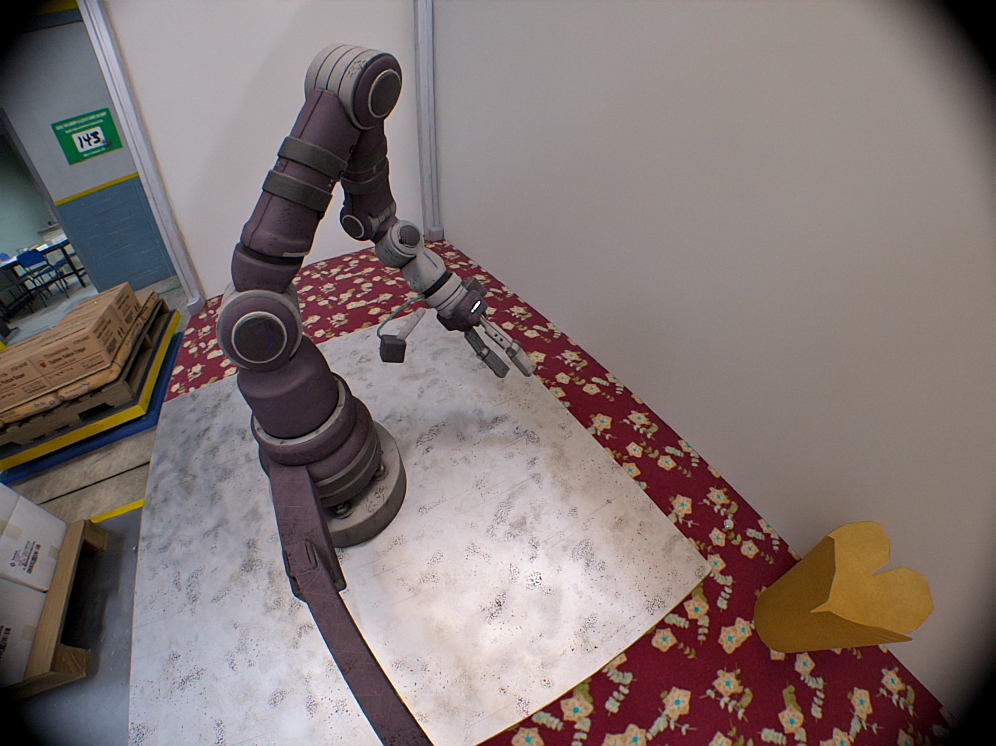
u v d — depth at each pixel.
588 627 0.293
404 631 0.289
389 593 0.318
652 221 0.420
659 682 0.254
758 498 0.387
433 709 0.232
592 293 0.582
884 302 0.200
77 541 0.771
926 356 0.176
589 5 0.323
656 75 0.310
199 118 0.553
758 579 0.322
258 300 0.211
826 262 0.241
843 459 0.268
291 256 0.212
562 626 0.296
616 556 0.352
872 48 0.132
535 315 0.742
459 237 0.969
